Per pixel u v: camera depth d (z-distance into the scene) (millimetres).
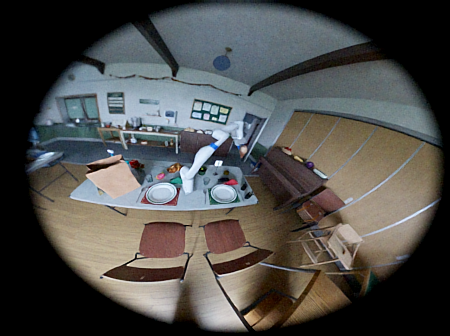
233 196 828
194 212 1135
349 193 857
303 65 531
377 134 531
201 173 968
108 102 1019
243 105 2345
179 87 1541
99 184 277
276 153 2028
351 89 536
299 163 1455
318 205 1263
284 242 949
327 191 1037
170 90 1526
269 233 1080
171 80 1337
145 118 1815
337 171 1090
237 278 439
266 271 534
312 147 1554
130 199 455
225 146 2829
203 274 428
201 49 594
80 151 905
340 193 982
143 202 485
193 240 769
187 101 1887
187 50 593
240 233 715
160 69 1023
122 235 463
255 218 1308
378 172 543
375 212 457
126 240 443
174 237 512
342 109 894
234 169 1327
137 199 480
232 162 2943
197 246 714
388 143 419
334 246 401
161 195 599
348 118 870
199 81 1560
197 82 1568
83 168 733
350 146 910
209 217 1135
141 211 828
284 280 406
